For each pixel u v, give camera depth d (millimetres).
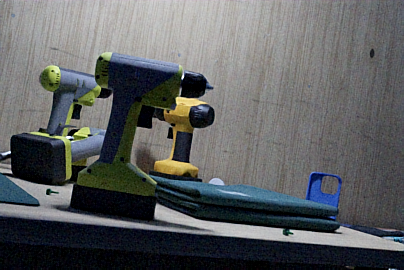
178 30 1488
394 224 1862
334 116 1729
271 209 949
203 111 1293
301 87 1670
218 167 1560
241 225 901
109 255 1433
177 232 736
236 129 1579
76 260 1395
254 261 1517
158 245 725
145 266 1477
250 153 1603
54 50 1348
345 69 1740
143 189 788
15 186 863
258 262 1506
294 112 1663
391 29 1816
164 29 1471
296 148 1672
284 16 1632
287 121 1654
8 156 1075
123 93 808
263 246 796
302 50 1666
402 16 1835
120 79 803
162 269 1499
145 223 755
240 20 1569
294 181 1675
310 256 833
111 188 784
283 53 1637
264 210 952
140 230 713
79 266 1399
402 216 1876
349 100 1753
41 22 1332
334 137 1733
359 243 914
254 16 1588
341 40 1728
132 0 1429
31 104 1331
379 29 1794
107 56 806
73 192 785
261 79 1608
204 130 1535
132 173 796
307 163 1692
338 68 1728
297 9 1651
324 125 1714
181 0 1488
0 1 1289
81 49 1377
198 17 1512
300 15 1657
